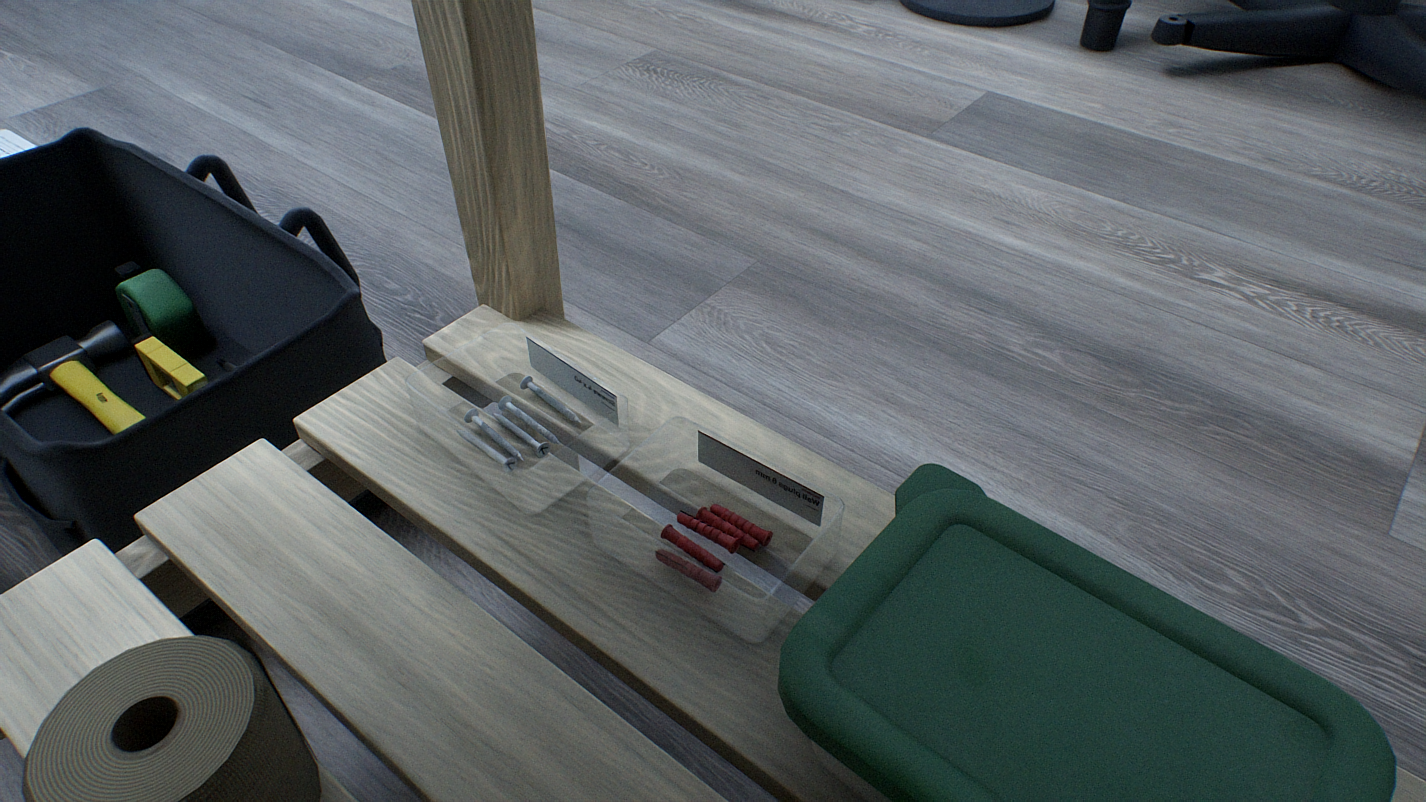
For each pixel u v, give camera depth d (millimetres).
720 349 816
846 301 869
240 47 1299
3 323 755
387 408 466
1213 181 1036
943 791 269
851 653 306
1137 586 323
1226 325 844
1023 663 303
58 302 781
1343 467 714
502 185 463
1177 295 878
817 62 1273
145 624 372
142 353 733
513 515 414
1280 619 613
